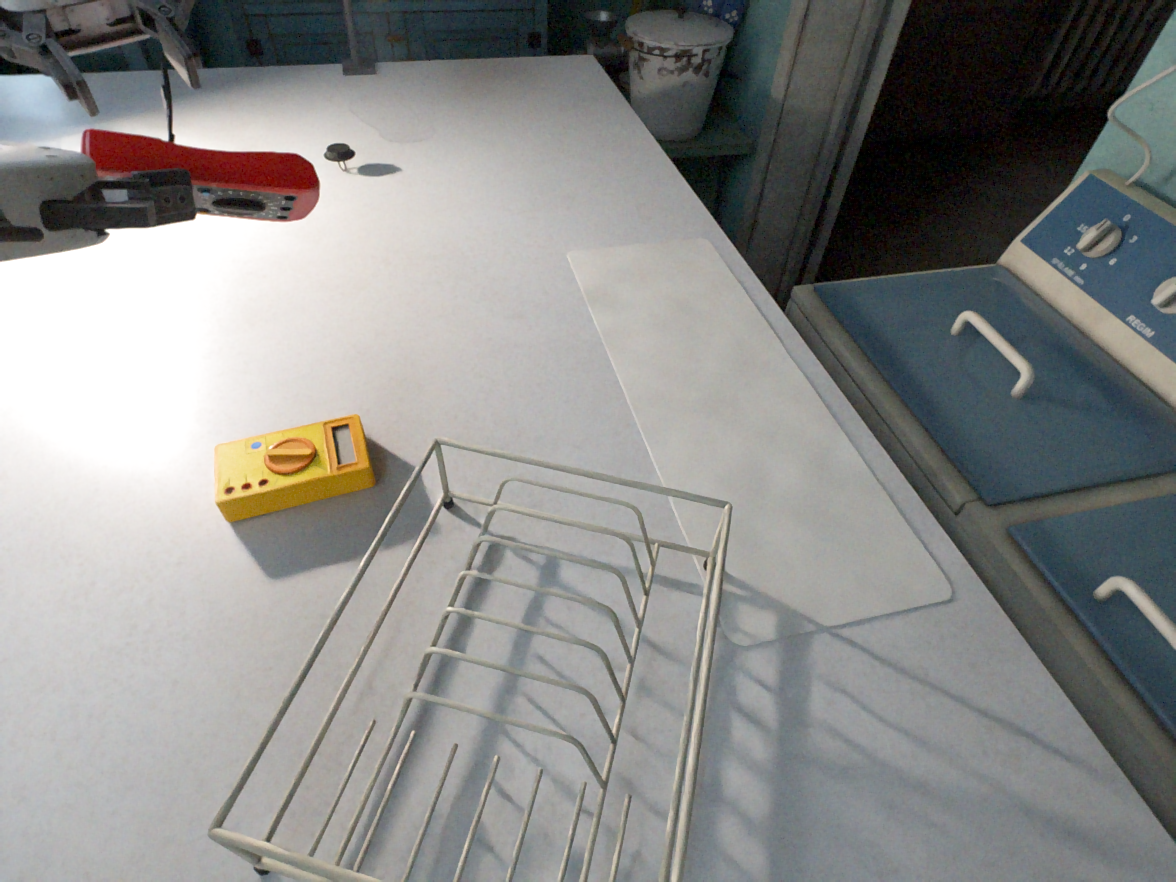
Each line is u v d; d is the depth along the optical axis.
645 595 0.504
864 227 2.585
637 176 1.027
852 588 0.541
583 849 0.407
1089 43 3.115
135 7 0.490
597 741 0.451
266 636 0.492
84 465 0.594
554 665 0.486
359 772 0.432
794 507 0.595
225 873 0.391
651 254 0.873
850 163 1.908
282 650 0.485
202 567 0.529
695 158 2.005
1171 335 0.789
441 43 2.235
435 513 0.549
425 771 0.434
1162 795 0.512
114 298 0.761
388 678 0.474
